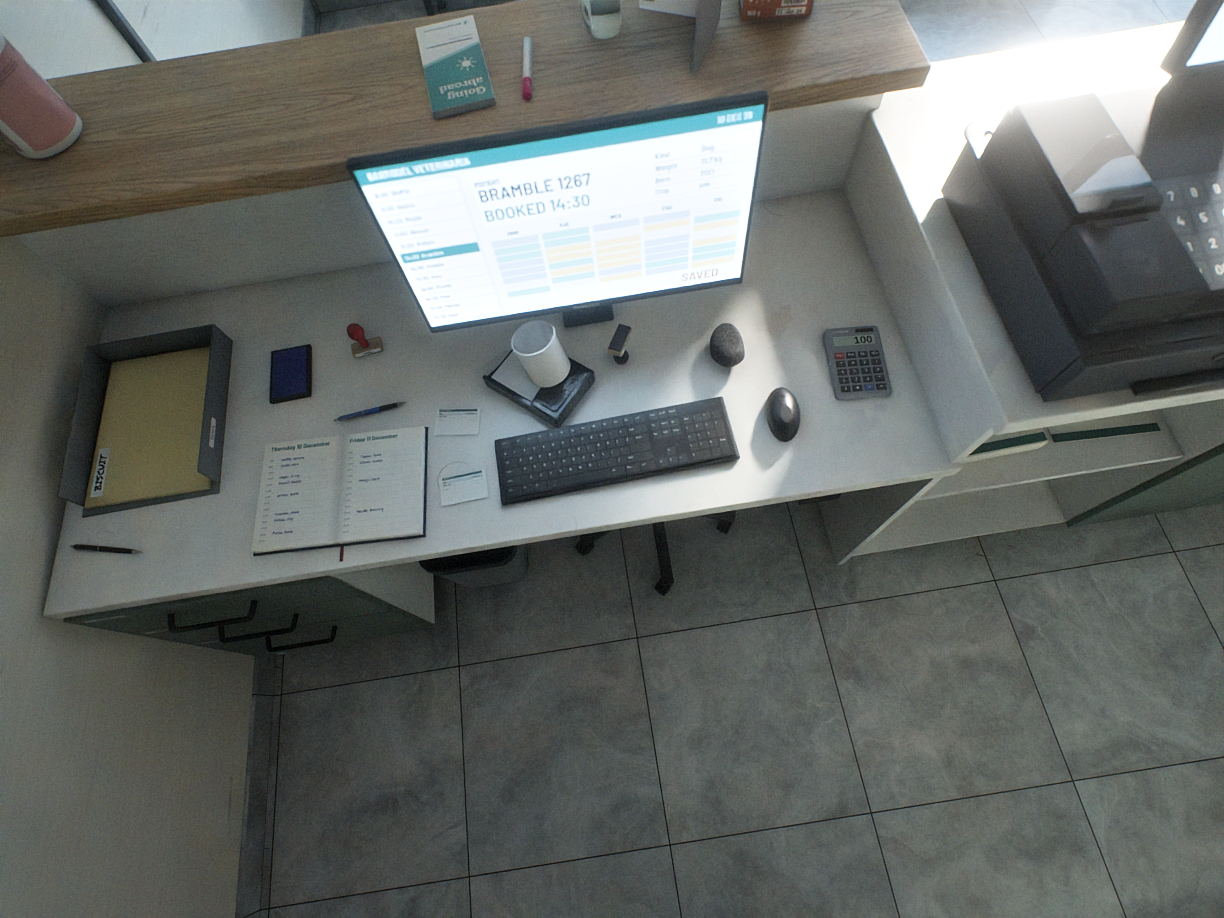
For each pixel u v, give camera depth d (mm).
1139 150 862
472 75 987
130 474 1164
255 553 1097
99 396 1232
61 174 980
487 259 939
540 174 826
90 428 1197
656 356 1201
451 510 1107
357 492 1115
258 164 959
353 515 1098
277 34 2461
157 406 1218
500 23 1051
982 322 976
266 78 1036
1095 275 792
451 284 972
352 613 1370
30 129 955
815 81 949
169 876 1289
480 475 1127
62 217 965
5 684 1022
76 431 1164
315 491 1121
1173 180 846
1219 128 866
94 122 1022
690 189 880
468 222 877
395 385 1215
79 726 1141
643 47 1004
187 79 1048
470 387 1202
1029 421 910
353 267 1335
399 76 1016
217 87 1035
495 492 1115
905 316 1155
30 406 1146
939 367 1068
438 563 1654
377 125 975
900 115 1155
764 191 1311
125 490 1152
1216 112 874
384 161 782
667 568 1705
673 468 1097
